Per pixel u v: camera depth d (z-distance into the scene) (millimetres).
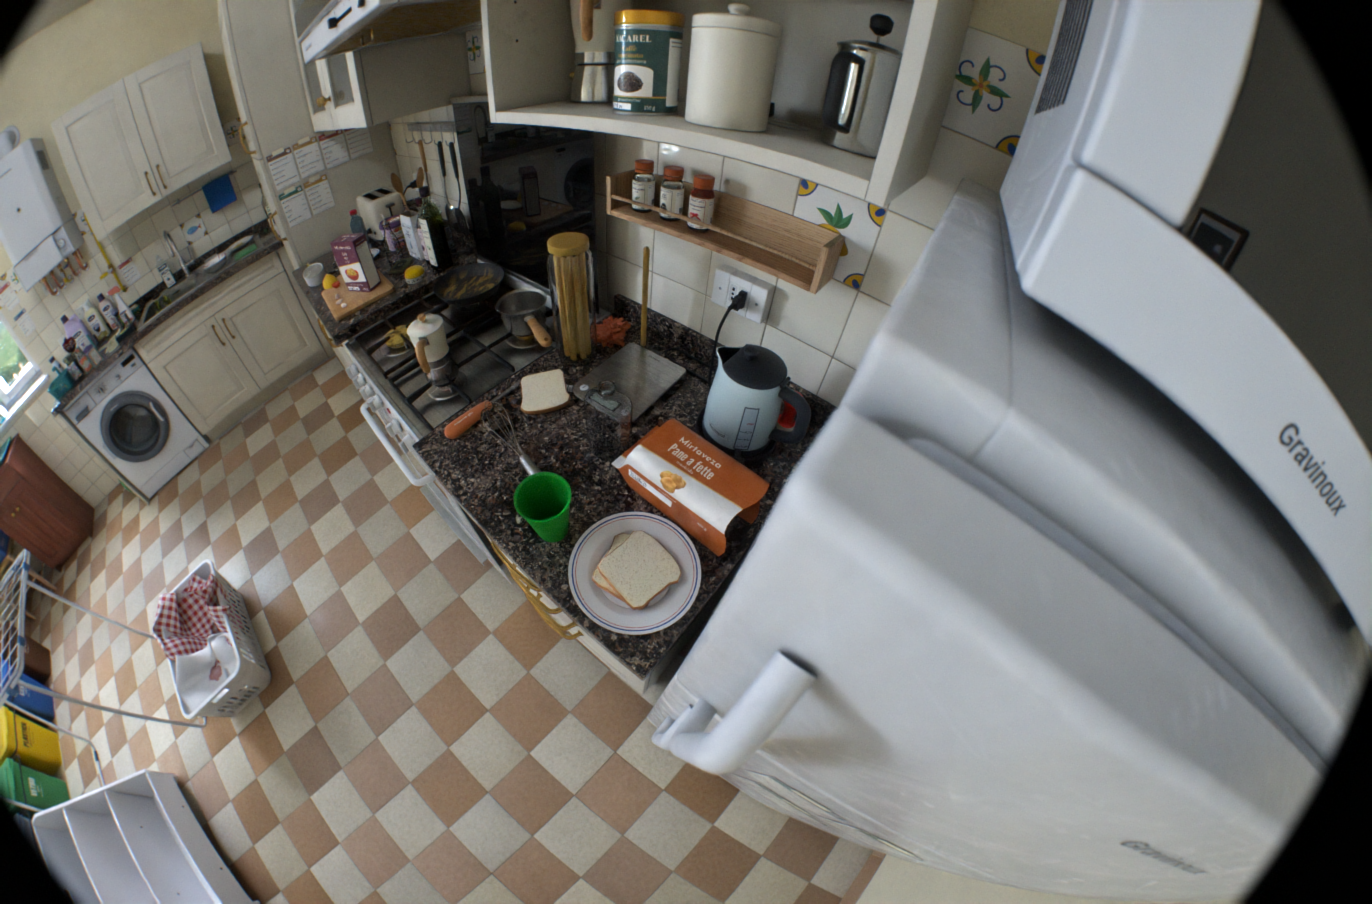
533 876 780
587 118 425
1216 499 69
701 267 828
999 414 92
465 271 1197
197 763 679
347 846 707
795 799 387
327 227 1328
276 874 531
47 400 779
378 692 1105
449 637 1286
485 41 424
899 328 109
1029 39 245
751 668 177
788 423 803
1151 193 57
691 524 621
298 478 1650
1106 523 78
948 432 106
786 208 633
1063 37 109
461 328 1063
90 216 664
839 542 90
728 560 633
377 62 652
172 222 1233
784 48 443
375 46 620
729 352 715
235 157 1384
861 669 109
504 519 658
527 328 995
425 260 1274
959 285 138
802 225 629
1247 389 51
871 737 130
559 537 624
